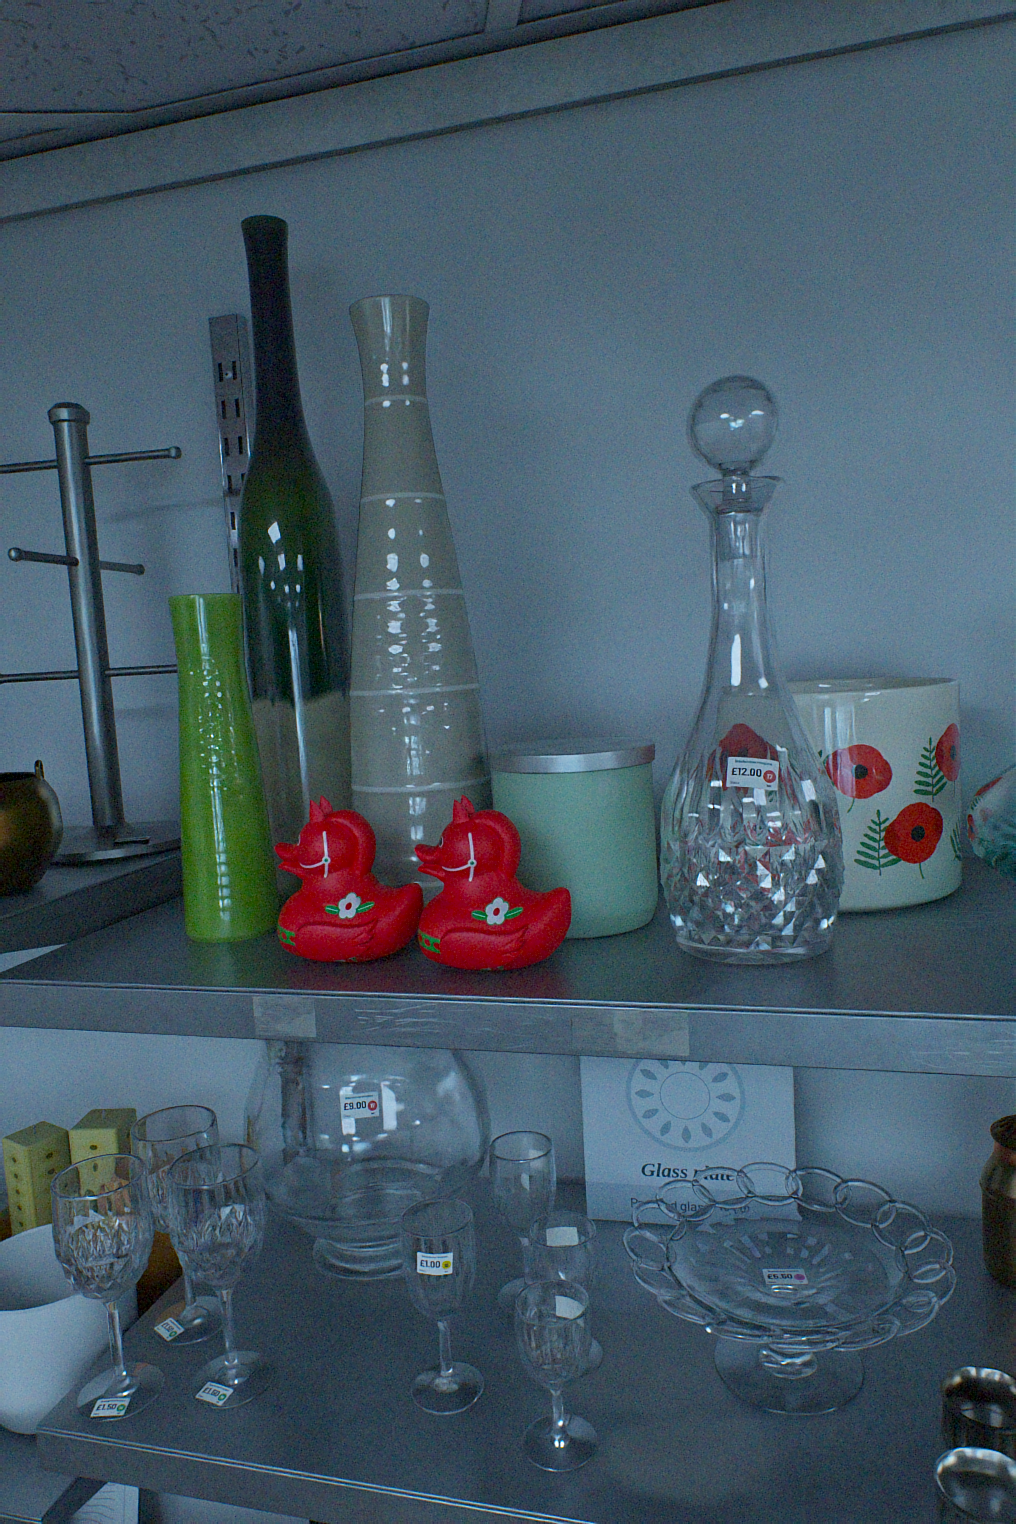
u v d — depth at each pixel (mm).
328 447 919
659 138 817
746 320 814
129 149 925
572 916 634
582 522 866
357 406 907
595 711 881
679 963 580
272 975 603
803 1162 876
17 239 978
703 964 576
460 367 879
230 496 934
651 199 823
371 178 881
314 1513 610
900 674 813
